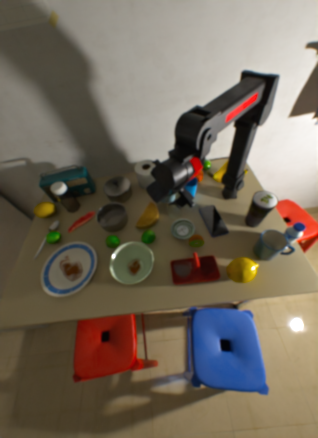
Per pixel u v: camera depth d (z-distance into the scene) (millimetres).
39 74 607
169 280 606
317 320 1081
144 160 849
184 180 386
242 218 714
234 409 910
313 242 1028
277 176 1112
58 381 1058
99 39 550
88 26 526
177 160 362
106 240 673
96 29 532
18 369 1116
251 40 582
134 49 576
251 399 923
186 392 967
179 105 726
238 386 644
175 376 1010
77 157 881
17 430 958
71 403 996
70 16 507
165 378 1010
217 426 883
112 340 775
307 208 1439
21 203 1108
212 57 610
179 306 556
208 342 731
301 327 1071
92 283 631
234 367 677
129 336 774
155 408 946
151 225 732
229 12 527
